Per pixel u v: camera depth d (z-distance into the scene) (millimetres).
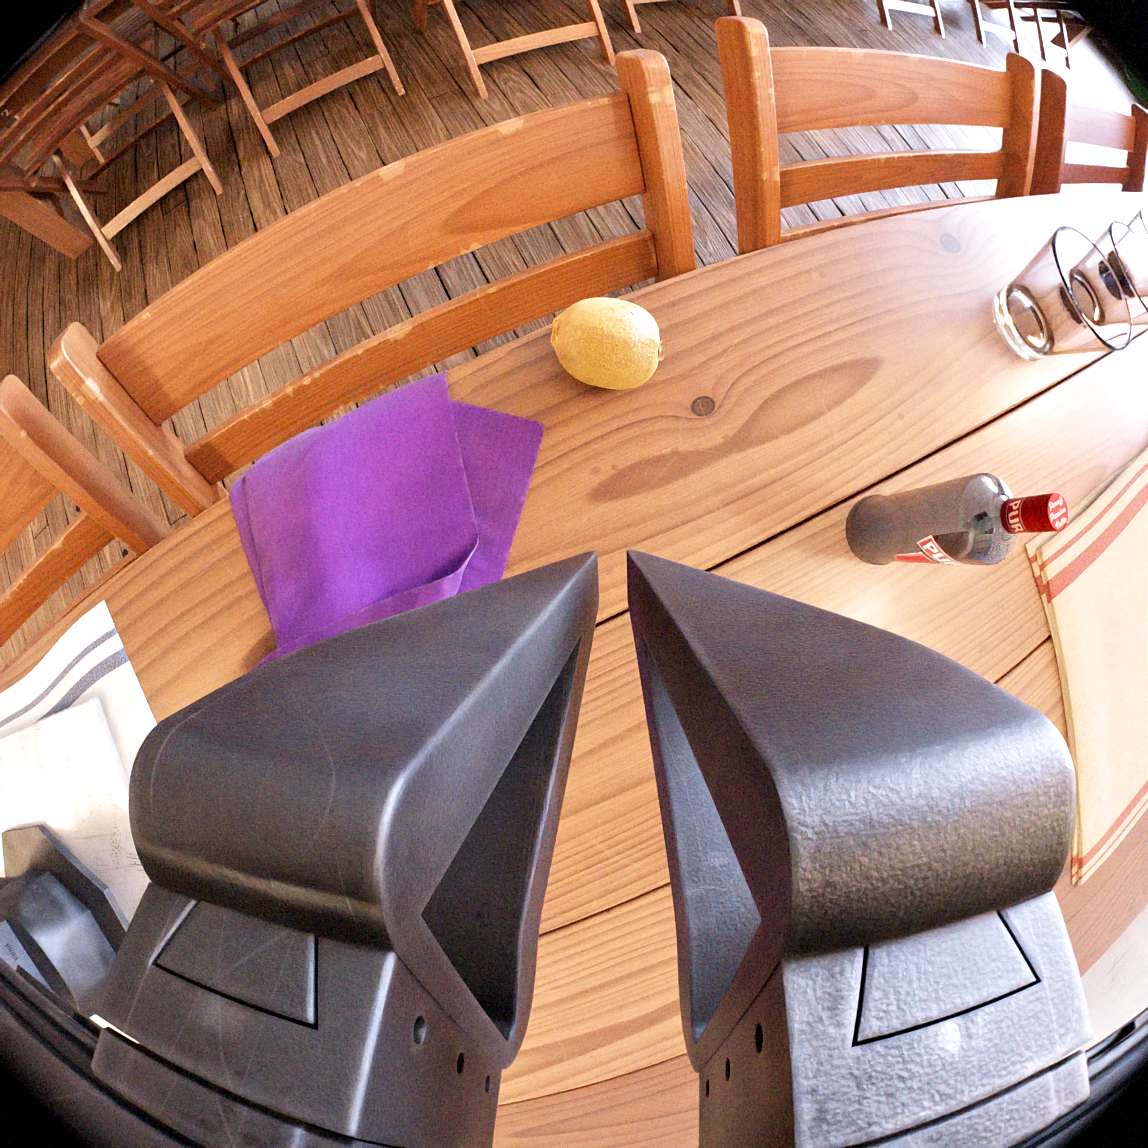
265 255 301
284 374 1052
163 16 424
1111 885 333
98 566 1042
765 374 315
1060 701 325
